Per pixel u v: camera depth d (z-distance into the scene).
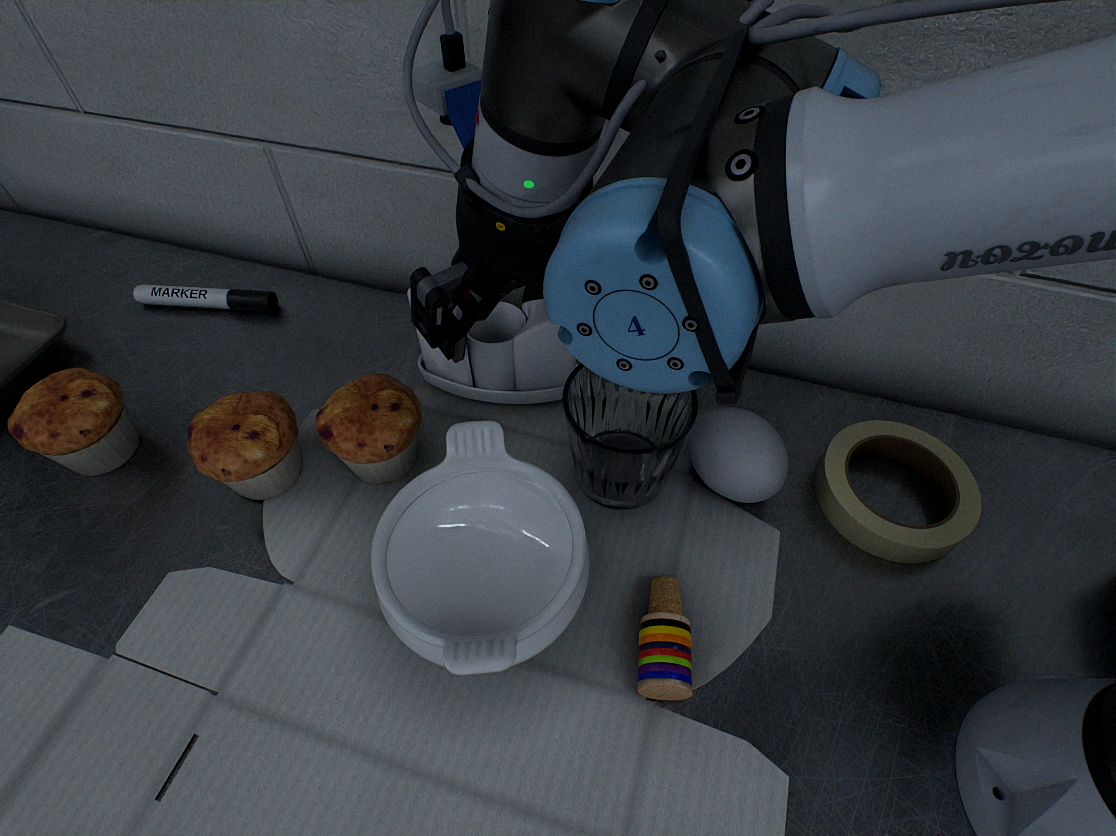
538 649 0.338
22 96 0.576
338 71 0.462
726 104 0.189
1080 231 0.132
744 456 0.415
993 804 0.319
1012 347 0.470
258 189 0.580
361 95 0.472
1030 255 0.141
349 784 0.343
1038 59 0.133
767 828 0.330
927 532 0.417
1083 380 0.473
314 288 0.608
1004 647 0.392
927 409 0.516
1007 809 0.318
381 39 0.433
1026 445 0.493
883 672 0.383
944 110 0.138
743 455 0.415
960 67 0.345
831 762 0.352
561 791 0.341
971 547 0.437
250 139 0.537
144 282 0.614
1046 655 0.389
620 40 0.232
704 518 0.449
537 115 0.271
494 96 0.276
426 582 0.393
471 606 0.388
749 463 0.415
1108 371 0.460
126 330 0.571
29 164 0.650
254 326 0.575
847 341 0.513
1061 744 0.294
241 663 0.383
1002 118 0.131
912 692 0.376
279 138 0.527
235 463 0.407
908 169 0.141
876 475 0.474
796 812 0.337
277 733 0.359
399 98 0.465
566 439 0.492
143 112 0.548
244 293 0.575
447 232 0.552
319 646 0.390
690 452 0.450
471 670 0.295
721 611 0.406
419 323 0.412
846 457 0.455
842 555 0.433
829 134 0.149
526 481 0.404
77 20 0.494
